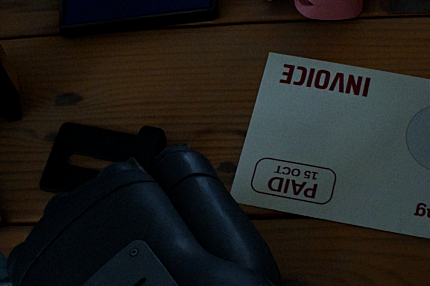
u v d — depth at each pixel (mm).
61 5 633
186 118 593
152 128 571
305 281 531
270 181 563
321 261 536
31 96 616
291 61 603
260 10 626
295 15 620
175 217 325
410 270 526
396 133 567
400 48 598
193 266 301
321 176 560
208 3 619
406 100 578
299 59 603
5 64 592
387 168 557
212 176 340
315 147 570
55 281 324
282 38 613
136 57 620
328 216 548
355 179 556
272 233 548
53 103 611
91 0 633
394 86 584
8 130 605
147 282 301
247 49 612
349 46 603
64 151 590
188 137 586
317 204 552
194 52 616
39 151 595
